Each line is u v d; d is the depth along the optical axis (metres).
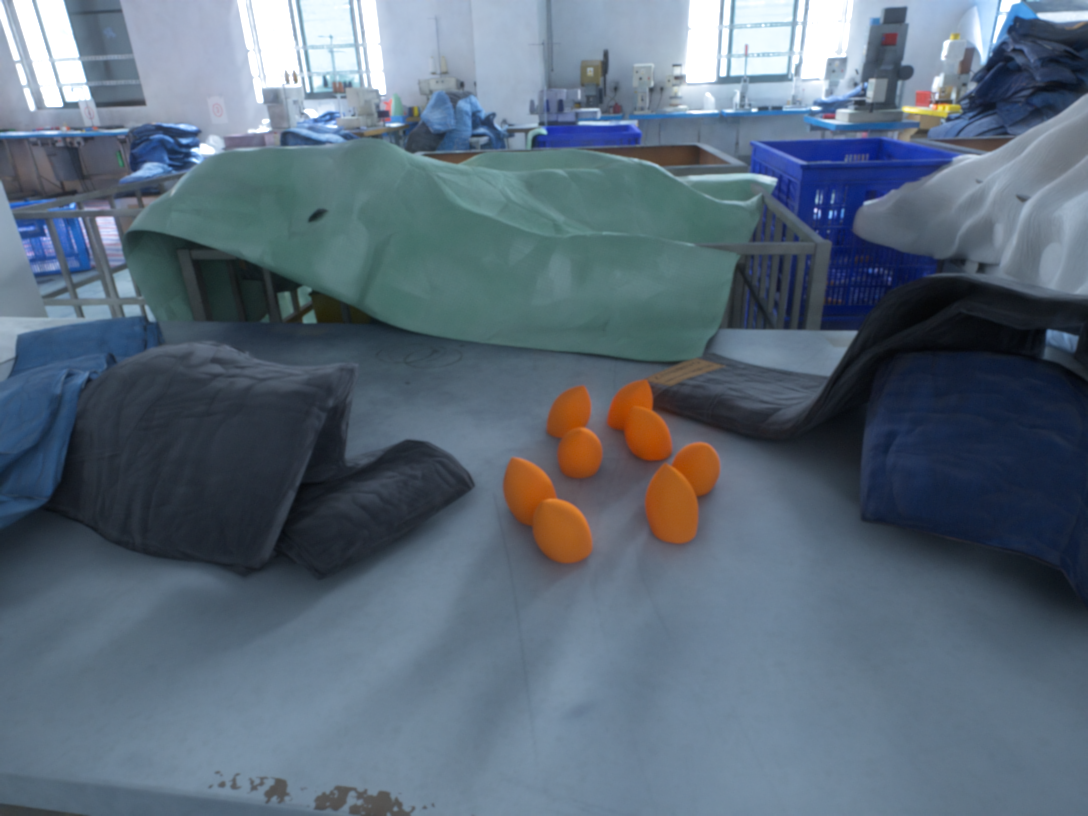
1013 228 1.375
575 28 7.340
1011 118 3.780
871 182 1.878
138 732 0.387
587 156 1.485
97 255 1.964
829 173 1.884
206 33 7.925
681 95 7.457
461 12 7.440
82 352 0.919
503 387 0.810
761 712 0.384
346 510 0.521
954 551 0.506
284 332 1.026
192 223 1.053
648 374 0.831
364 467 0.564
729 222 1.419
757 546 0.520
